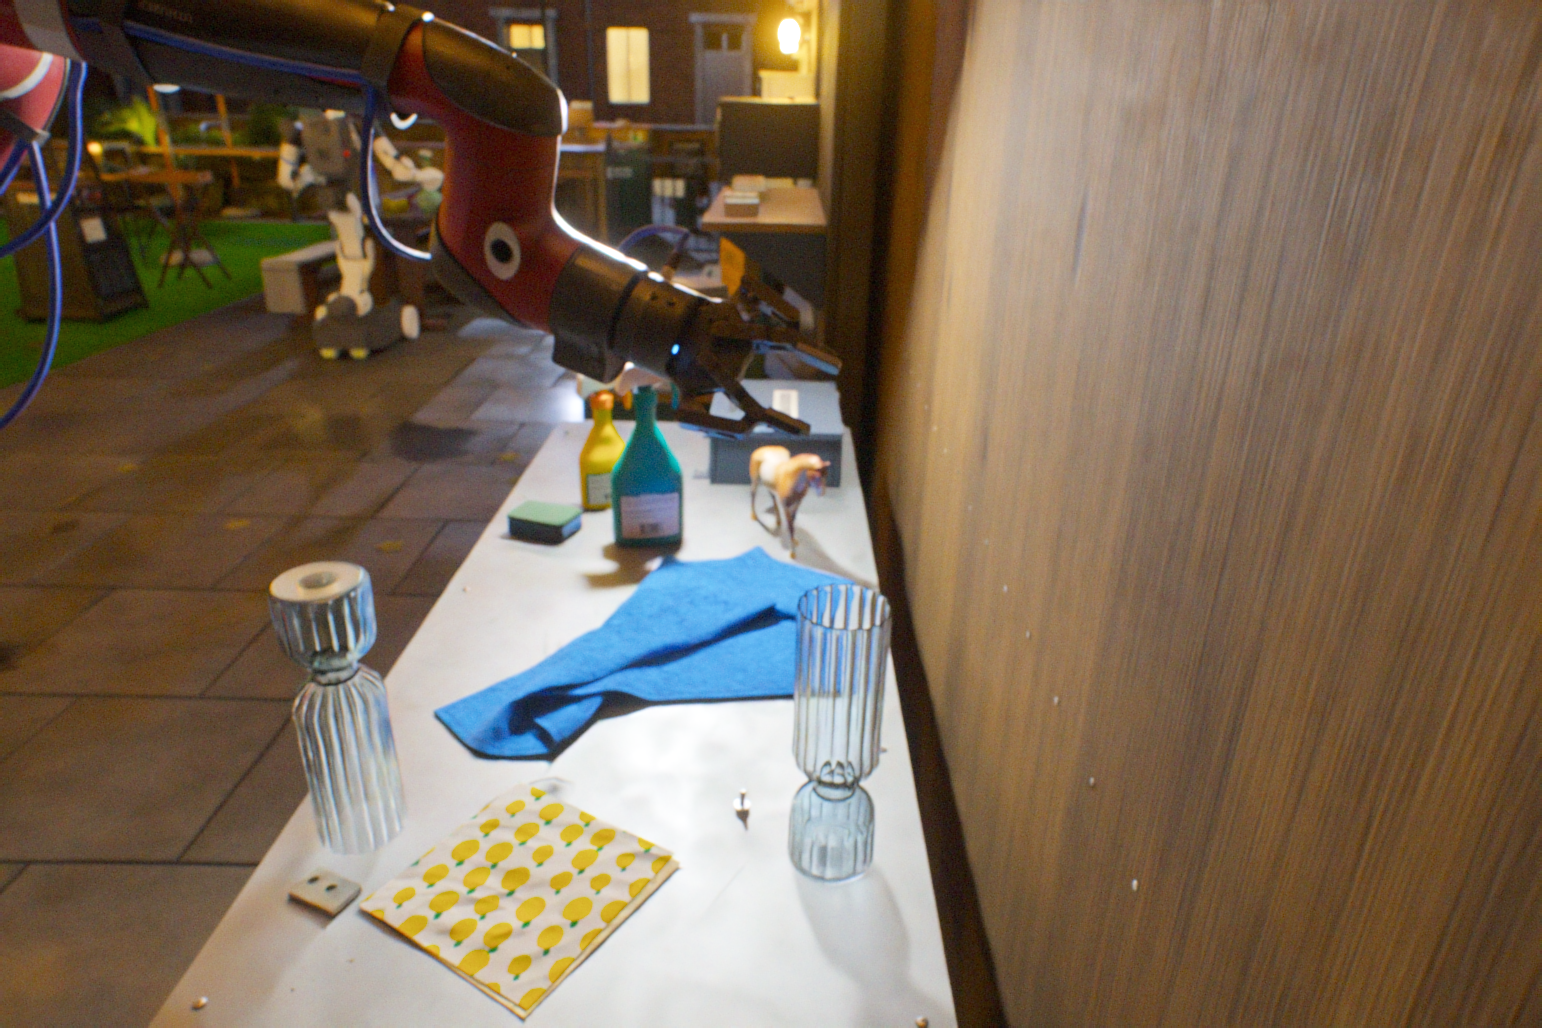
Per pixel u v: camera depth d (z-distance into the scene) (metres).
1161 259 0.602
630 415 2.345
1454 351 0.337
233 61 0.657
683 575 1.289
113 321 6.576
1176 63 0.581
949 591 1.292
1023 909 0.872
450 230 0.765
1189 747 0.538
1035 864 0.839
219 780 2.320
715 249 9.144
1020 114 0.965
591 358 0.805
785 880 0.832
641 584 1.273
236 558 3.386
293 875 0.823
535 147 0.727
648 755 0.983
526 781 0.941
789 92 3.765
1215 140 0.520
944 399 1.378
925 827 1.443
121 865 2.068
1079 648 0.738
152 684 2.677
